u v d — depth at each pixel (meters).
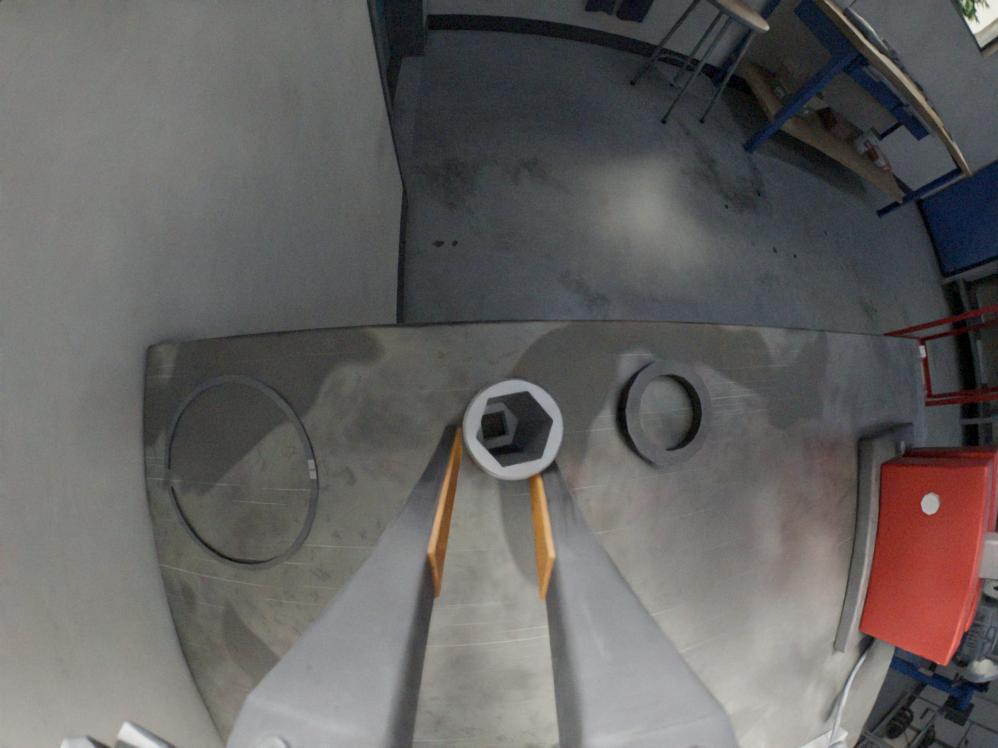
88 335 0.086
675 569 0.143
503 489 0.138
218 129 0.156
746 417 0.157
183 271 0.153
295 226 0.309
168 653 0.096
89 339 0.087
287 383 0.132
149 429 0.119
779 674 0.142
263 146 0.220
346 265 0.494
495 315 1.077
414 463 0.135
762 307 1.230
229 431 0.126
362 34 0.395
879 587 0.132
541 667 0.130
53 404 0.066
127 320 0.111
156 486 0.116
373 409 0.136
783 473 0.157
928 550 0.102
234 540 0.120
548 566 0.059
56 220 0.058
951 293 1.808
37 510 0.050
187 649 0.105
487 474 0.138
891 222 1.628
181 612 0.108
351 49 0.367
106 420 0.096
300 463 0.129
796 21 0.837
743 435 0.156
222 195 0.180
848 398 0.172
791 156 1.448
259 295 0.251
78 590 0.059
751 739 0.134
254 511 0.123
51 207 0.053
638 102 1.302
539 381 0.146
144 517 0.112
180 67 0.099
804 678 0.144
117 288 0.102
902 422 0.183
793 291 1.276
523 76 1.237
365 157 0.546
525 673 0.128
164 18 0.068
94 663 0.050
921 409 0.192
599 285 1.135
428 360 0.141
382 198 0.718
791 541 0.153
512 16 1.182
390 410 0.137
